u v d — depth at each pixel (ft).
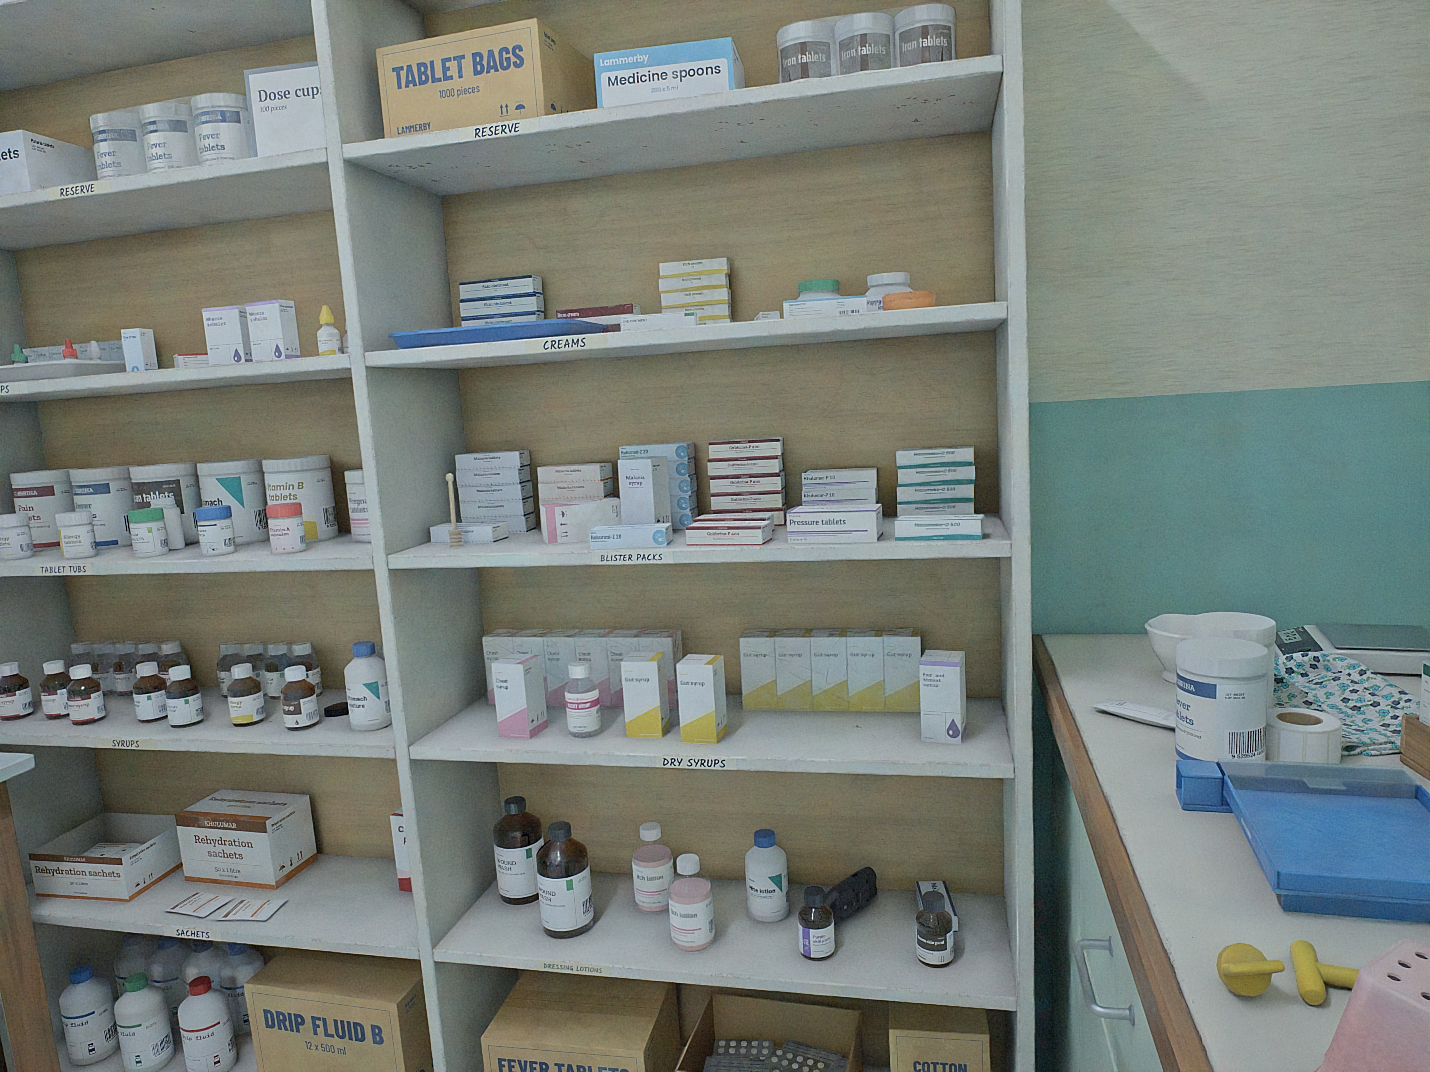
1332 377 4.316
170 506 5.217
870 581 4.920
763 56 4.629
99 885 5.514
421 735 4.794
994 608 4.799
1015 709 3.969
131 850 5.798
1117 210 4.409
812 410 4.848
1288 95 4.179
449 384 5.157
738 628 5.122
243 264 5.449
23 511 5.560
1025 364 3.744
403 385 4.713
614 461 5.130
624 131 4.107
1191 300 4.398
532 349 4.201
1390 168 4.135
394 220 4.666
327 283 5.348
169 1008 6.023
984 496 4.724
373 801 5.829
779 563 5.014
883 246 4.644
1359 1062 1.494
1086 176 4.415
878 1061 5.340
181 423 5.712
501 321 4.943
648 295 4.945
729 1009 5.390
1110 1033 3.185
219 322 4.818
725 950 4.676
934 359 4.674
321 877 5.668
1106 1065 3.281
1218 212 4.315
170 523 5.208
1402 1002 1.444
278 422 5.560
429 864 4.834
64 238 5.545
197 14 4.777
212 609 5.874
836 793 5.144
